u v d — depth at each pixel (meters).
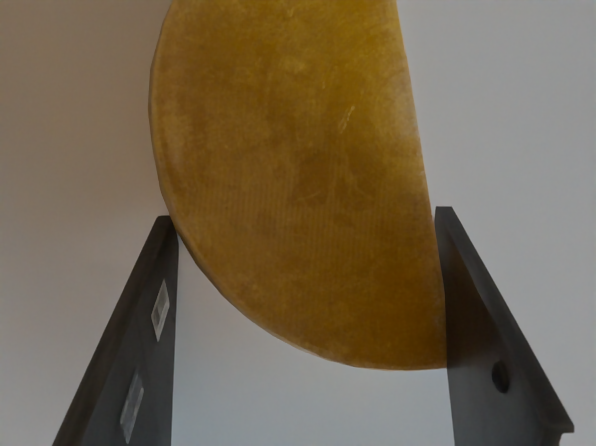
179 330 0.151
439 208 0.140
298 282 0.128
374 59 0.132
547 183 0.175
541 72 0.174
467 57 0.169
